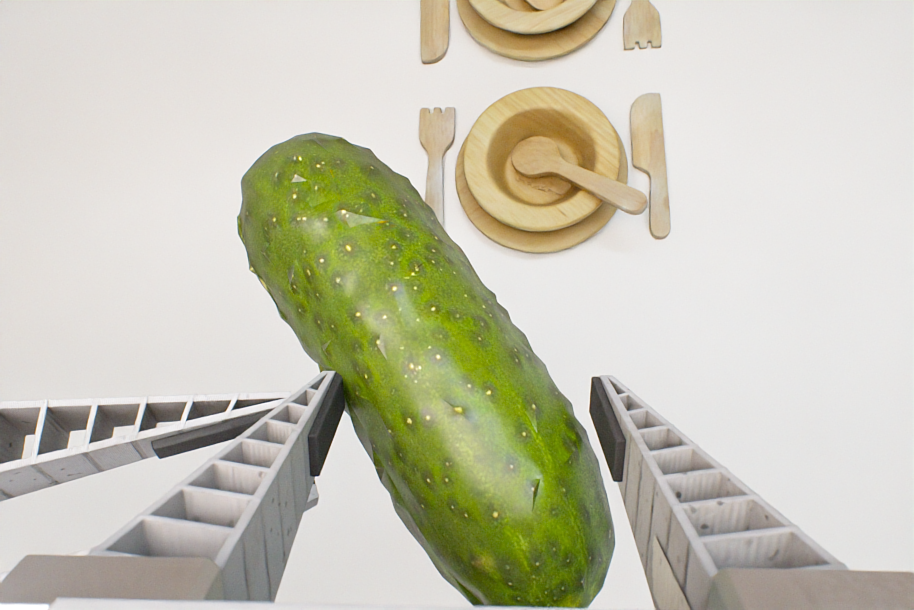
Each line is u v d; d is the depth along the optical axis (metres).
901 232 0.514
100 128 0.624
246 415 0.166
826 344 0.501
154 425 0.171
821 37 0.560
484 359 0.159
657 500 0.120
